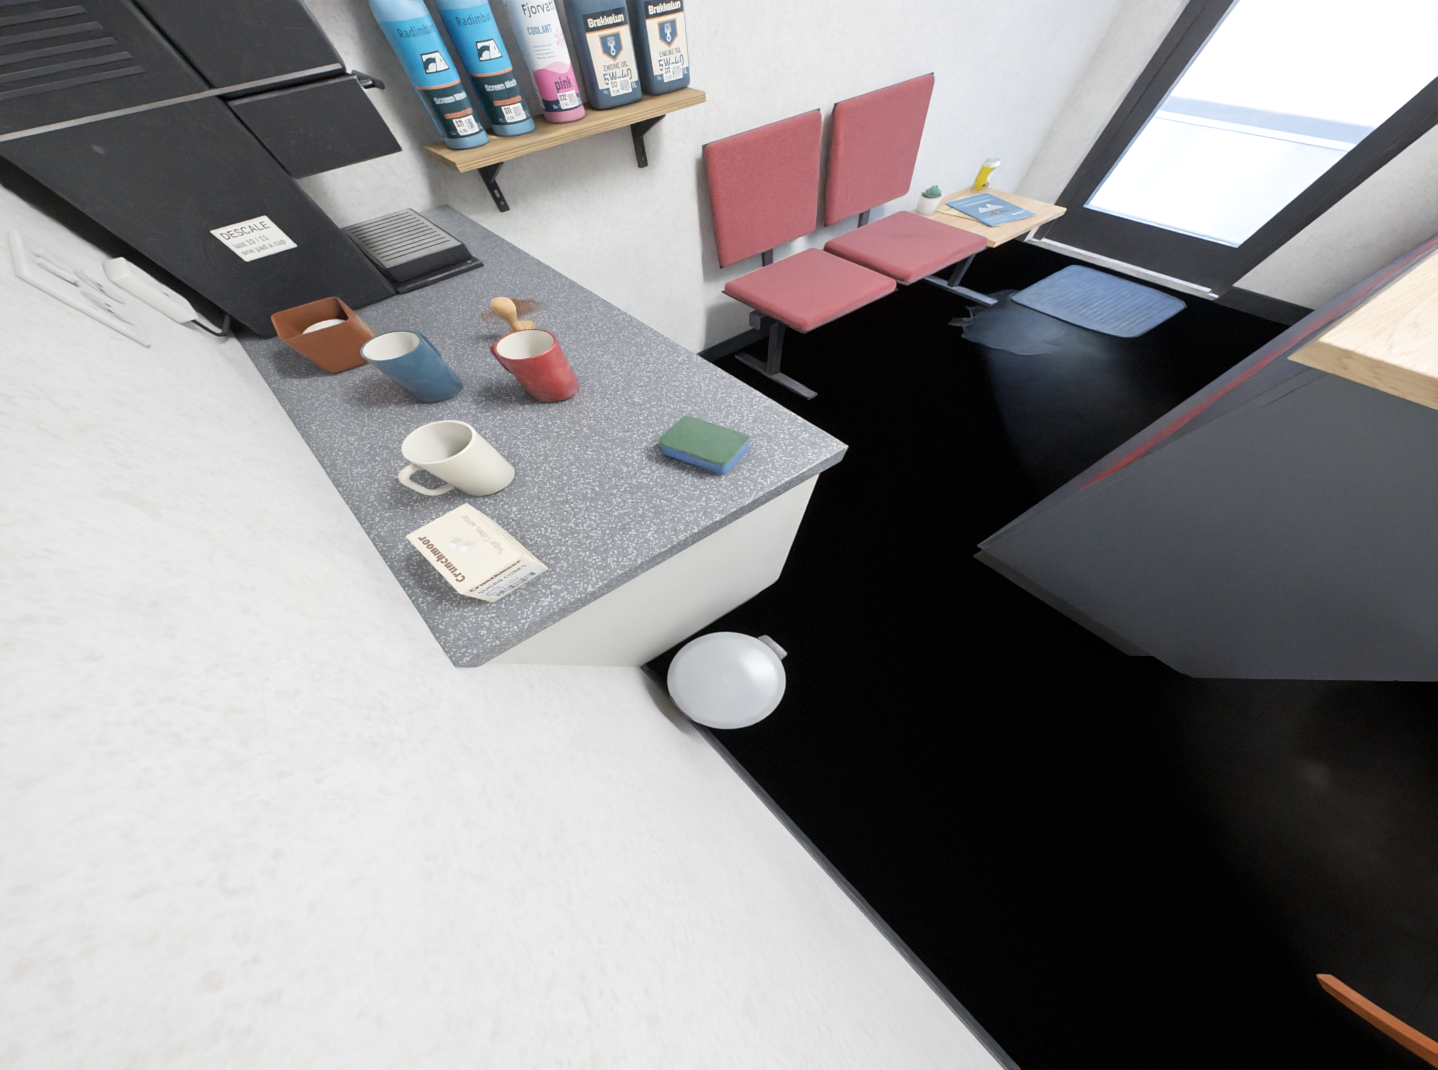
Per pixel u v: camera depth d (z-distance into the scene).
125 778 0.157
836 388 1.776
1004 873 0.952
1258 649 0.855
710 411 0.555
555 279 0.742
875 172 1.452
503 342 0.523
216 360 0.559
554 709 0.502
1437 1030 0.801
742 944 0.404
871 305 2.056
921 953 0.893
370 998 0.161
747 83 1.086
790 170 1.282
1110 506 0.855
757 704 0.829
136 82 0.451
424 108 0.817
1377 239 1.524
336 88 0.525
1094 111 1.771
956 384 1.749
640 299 1.442
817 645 1.234
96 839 0.140
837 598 1.304
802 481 0.527
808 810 1.032
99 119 0.456
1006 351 1.835
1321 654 0.772
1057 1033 0.826
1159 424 1.209
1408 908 0.887
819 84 1.186
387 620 0.378
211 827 0.165
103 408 0.311
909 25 1.189
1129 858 0.953
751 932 0.437
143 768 0.164
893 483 1.513
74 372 0.319
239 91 0.490
